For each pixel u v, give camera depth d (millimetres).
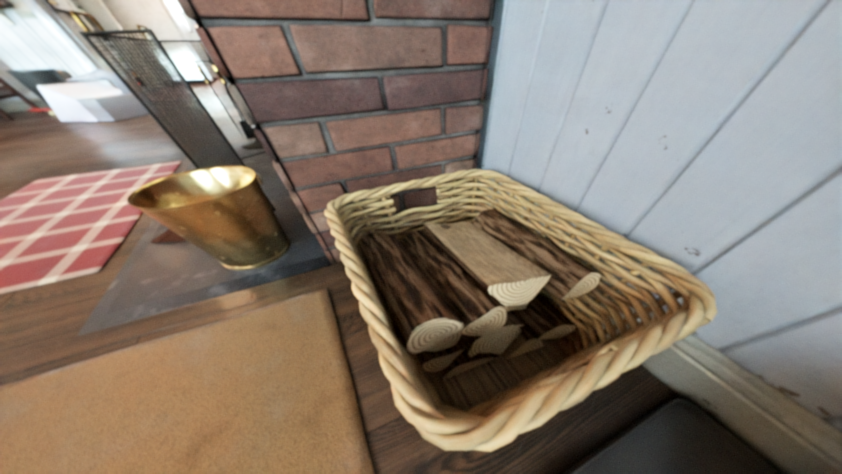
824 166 225
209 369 465
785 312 283
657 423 385
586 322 448
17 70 2419
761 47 229
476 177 565
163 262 700
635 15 296
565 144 440
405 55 412
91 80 2287
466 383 432
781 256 269
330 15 345
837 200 226
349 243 364
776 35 220
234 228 561
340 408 410
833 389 274
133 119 2328
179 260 705
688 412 394
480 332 358
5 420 408
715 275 326
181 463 359
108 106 2197
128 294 609
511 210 529
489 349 422
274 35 337
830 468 287
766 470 331
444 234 470
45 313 583
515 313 465
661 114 310
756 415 331
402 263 388
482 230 512
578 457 358
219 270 669
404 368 219
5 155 1549
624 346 231
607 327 396
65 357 496
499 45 481
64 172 1295
